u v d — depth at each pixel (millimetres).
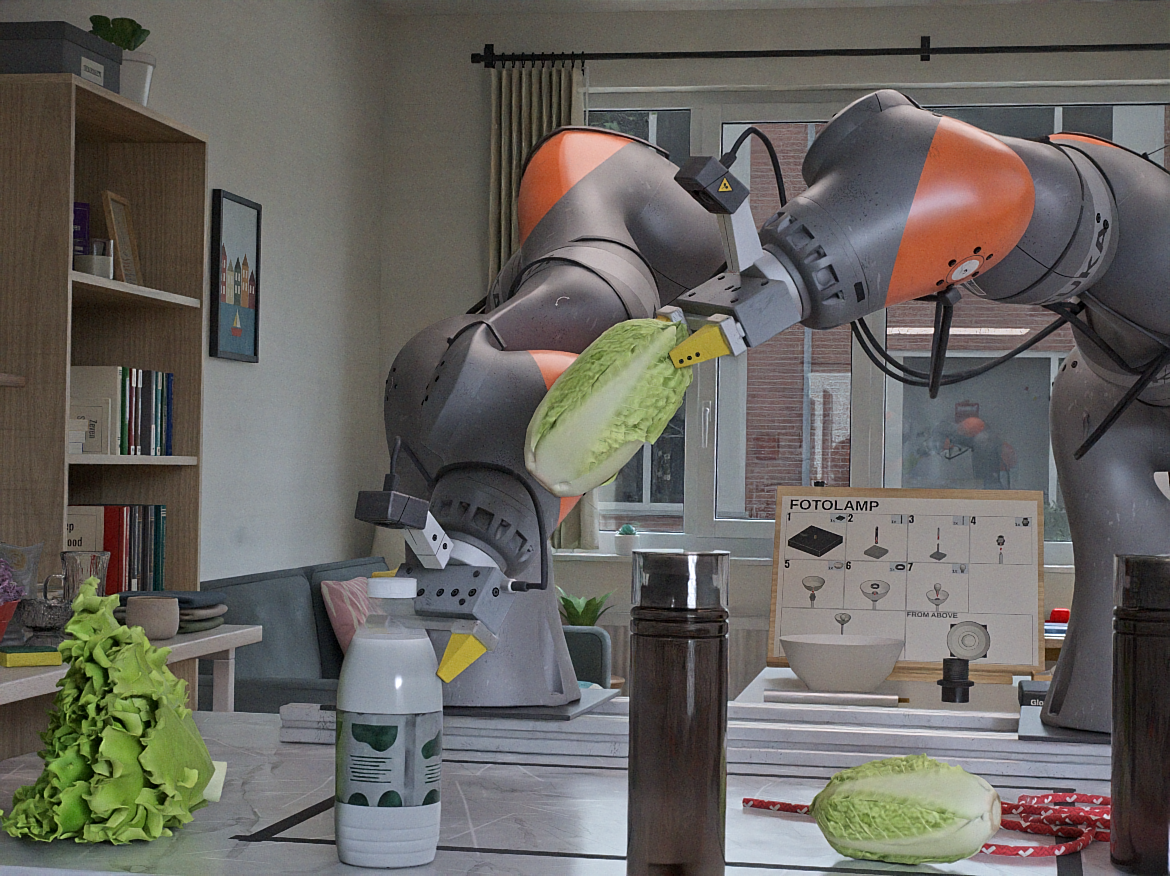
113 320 4723
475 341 1826
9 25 4076
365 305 7101
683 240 2109
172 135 4606
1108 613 2294
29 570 3341
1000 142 1639
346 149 6854
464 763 2288
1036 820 1915
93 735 1773
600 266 1955
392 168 7284
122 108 4264
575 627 6487
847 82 7031
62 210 3982
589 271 1944
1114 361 2058
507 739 2381
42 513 3979
